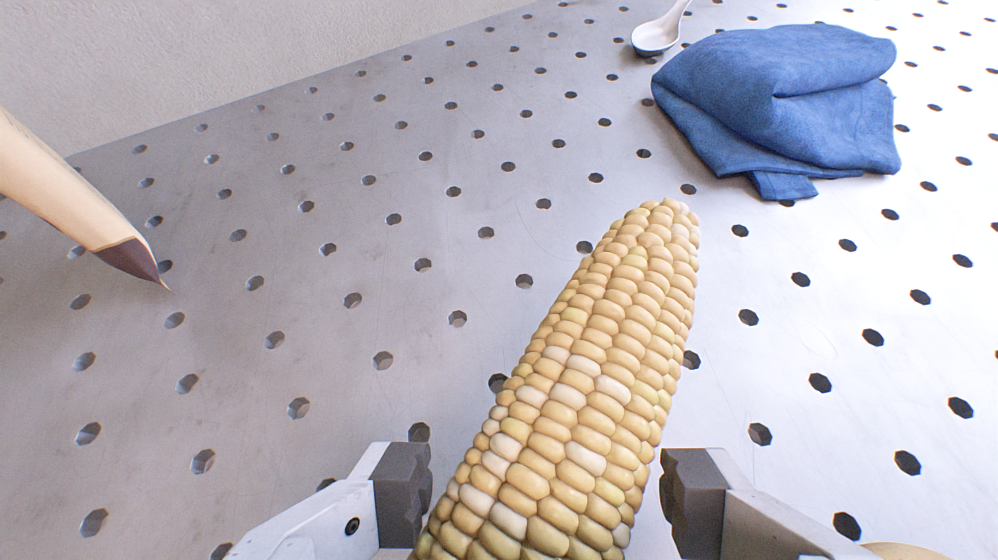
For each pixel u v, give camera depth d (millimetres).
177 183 335
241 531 200
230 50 515
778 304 262
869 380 234
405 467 95
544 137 357
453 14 630
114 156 355
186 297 275
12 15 403
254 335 258
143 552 196
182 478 213
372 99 393
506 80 406
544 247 291
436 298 270
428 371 243
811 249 285
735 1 486
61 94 462
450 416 228
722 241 291
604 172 332
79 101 475
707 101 325
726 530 86
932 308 258
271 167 343
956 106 369
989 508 199
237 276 283
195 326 262
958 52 417
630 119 368
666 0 491
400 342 253
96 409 234
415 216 310
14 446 224
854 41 334
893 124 341
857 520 197
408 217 310
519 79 407
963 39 430
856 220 299
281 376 243
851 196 312
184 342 256
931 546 191
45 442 225
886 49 323
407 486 91
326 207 317
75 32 434
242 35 511
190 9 469
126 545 198
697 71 332
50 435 227
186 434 226
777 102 285
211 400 236
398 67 423
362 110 384
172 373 245
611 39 445
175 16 466
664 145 348
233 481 212
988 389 230
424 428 236
